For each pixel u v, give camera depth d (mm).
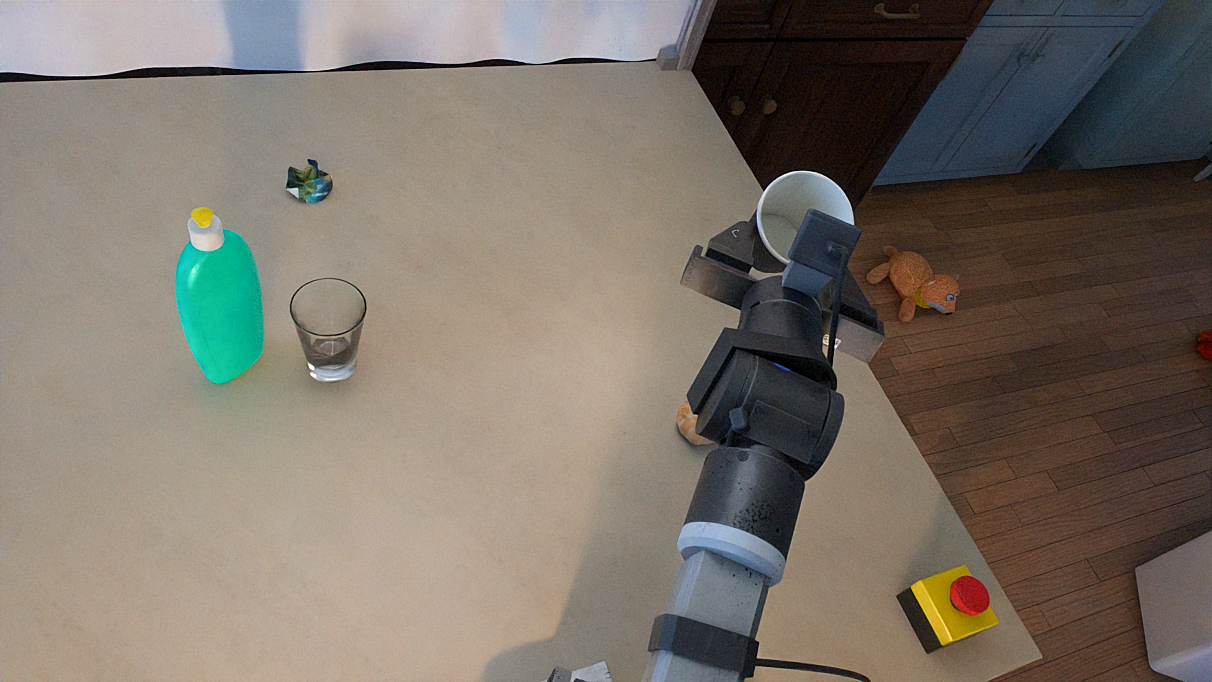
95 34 1085
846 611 925
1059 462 2148
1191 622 1777
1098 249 2725
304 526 841
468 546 868
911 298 2311
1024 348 2367
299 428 901
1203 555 1809
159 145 1084
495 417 965
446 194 1151
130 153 1065
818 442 467
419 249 1083
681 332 1104
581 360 1040
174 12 1108
